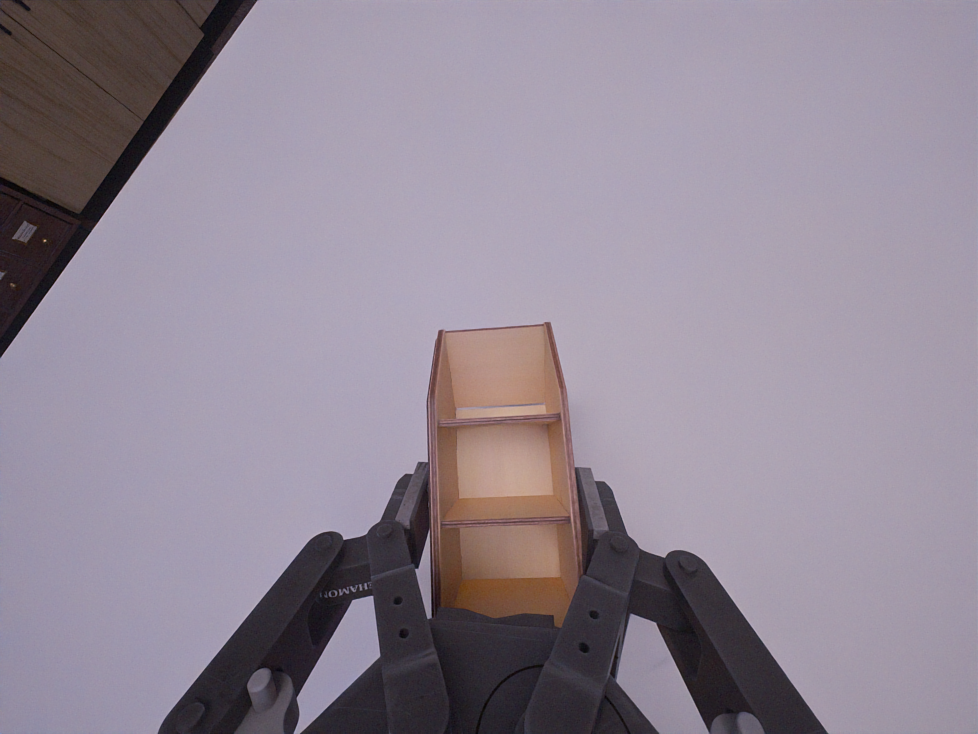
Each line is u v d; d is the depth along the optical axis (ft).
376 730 0.268
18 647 1.045
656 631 0.770
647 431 0.857
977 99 0.878
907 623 0.699
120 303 1.257
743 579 0.762
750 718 0.266
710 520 0.795
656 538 0.807
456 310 1.015
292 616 0.343
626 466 0.850
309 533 0.957
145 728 0.928
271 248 1.185
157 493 1.068
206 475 1.051
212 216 1.264
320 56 1.334
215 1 5.513
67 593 1.053
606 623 0.313
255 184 1.259
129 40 4.808
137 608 1.002
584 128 1.063
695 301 0.900
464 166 1.113
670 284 0.921
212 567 0.987
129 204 1.355
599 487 0.516
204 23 5.672
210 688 0.292
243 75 1.391
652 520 0.816
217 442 1.067
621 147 1.028
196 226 1.268
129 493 1.086
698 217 0.944
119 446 1.130
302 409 1.039
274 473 1.012
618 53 1.097
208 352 1.143
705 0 1.080
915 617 0.698
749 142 0.962
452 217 1.082
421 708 0.255
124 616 1.004
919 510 0.732
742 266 0.897
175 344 1.174
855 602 0.720
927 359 0.784
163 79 5.251
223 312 1.166
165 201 1.323
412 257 1.079
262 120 1.319
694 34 1.062
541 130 1.089
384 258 1.096
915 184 0.864
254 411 1.067
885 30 0.958
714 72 1.024
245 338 1.128
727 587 0.764
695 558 0.388
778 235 0.897
